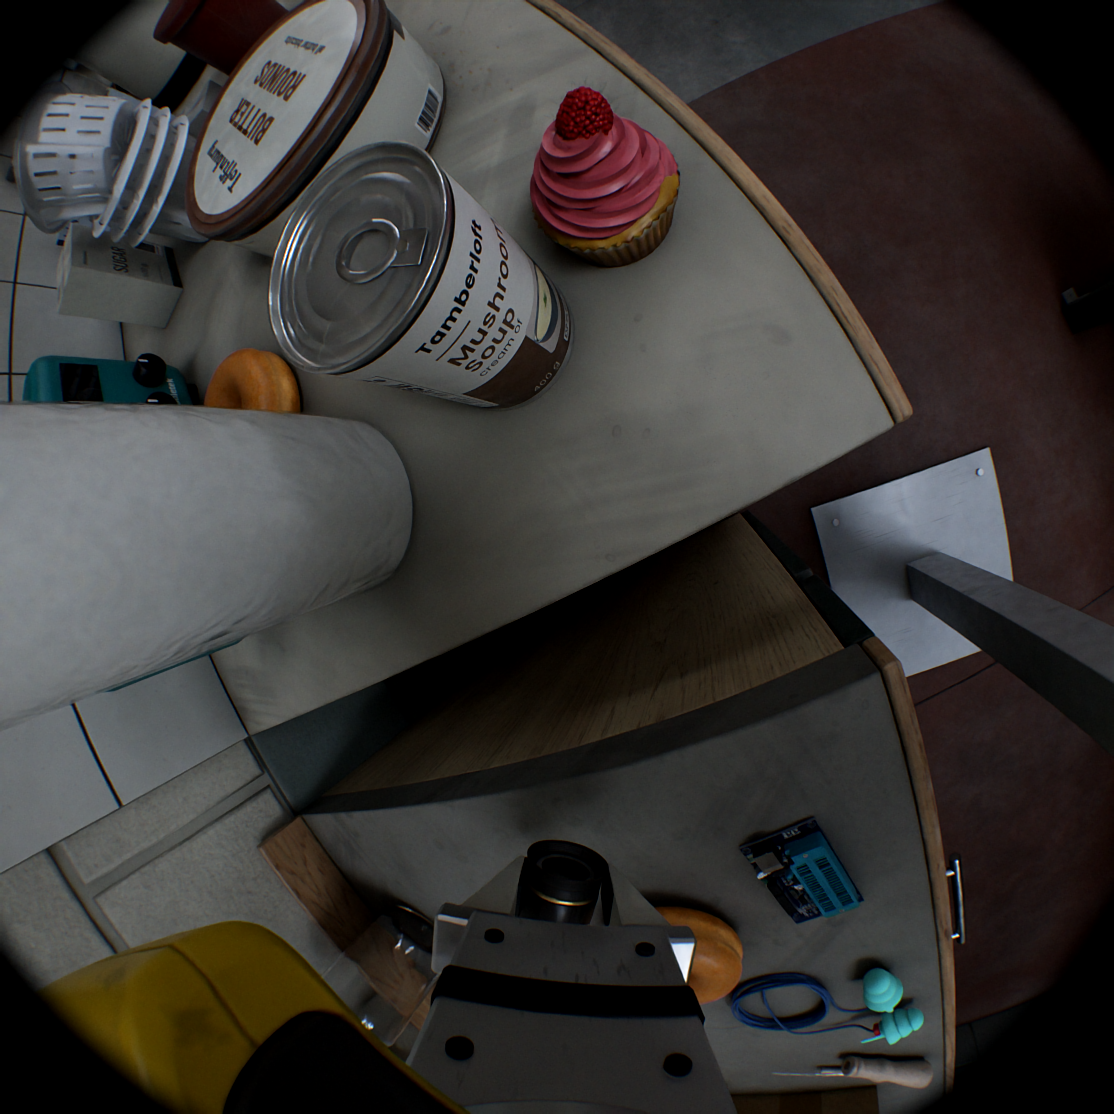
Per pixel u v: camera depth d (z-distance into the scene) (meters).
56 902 0.146
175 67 0.255
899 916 0.166
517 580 0.222
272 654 0.321
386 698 0.562
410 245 0.096
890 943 0.169
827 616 0.249
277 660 0.320
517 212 0.188
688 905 0.219
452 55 0.179
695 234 0.161
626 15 0.787
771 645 0.256
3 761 0.161
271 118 0.150
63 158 0.129
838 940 0.183
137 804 0.247
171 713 0.310
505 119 0.179
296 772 0.401
